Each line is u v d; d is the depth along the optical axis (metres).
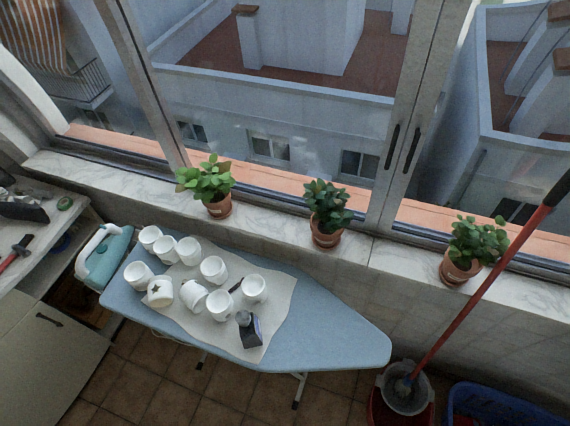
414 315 1.257
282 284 1.089
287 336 0.986
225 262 1.153
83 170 1.325
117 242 1.181
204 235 1.369
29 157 1.400
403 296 1.167
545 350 1.112
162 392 1.666
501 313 1.027
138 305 1.071
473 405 1.555
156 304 1.033
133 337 1.853
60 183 1.502
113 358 1.782
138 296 1.091
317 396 1.626
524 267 0.930
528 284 0.926
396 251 1.019
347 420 1.552
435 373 1.655
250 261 1.151
